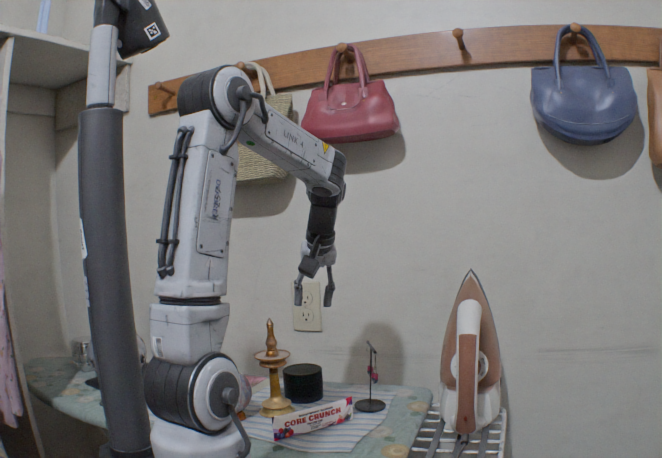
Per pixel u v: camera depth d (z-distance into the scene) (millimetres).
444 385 836
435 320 1008
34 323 1288
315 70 1046
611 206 863
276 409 850
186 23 1182
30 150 1291
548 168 906
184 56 1188
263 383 1025
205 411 418
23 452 921
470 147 959
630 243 852
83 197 468
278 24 1089
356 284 1064
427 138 989
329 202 712
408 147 1005
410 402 886
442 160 982
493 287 961
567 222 899
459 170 971
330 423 792
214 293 448
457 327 735
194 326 429
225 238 476
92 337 480
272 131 548
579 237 892
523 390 948
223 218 474
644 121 821
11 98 1182
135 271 1286
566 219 900
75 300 1392
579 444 903
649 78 757
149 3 496
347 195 1058
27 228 1284
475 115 951
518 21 900
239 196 1152
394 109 958
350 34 1030
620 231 859
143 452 485
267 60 1085
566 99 795
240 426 439
